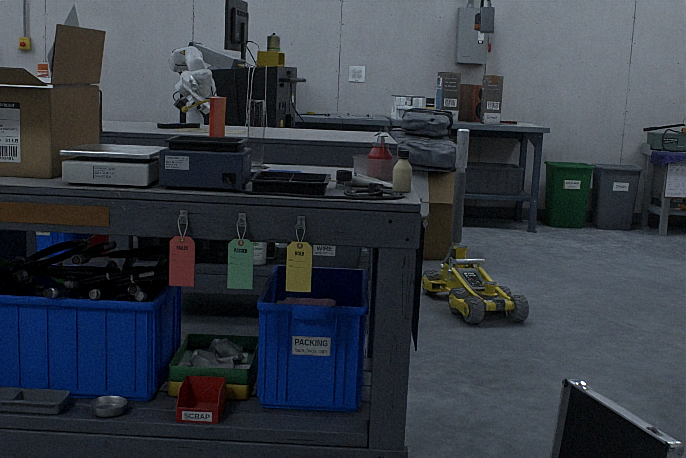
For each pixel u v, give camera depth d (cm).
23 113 216.5
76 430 218.6
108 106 728.5
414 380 341.7
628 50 727.4
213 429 217.8
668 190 687.9
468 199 747.7
